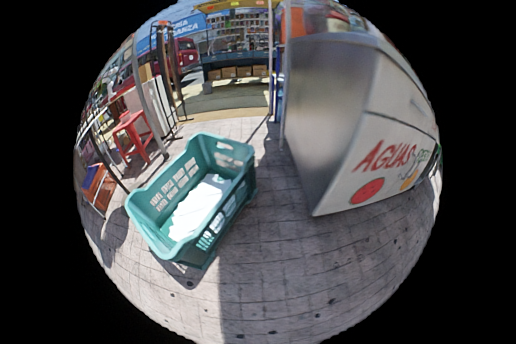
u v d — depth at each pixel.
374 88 0.173
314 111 0.468
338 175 0.358
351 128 0.277
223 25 1.749
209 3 0.873
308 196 0.598
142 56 2.123
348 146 0.299
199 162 0.851
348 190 0.420
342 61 0.236
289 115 0.808
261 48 2.114
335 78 0.292
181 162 0.714
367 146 0.279
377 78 0.155
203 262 0.542
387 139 0.261
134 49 0.345
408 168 0.378
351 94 0.248
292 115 0.748
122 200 0.751
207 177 0.917
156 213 0.619
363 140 0.265
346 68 0.232
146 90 0.900
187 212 0.726
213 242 0.566
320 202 0.486
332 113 0.351
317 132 0.469
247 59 2.493
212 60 2.016
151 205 0.581
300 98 0.587
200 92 2.537
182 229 0.659
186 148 0.720
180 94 1.269
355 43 0.157
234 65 2.574
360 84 0.207
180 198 0.777
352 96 0.246
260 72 2.415
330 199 0.449
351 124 0.274
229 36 1.986
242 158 0.730
